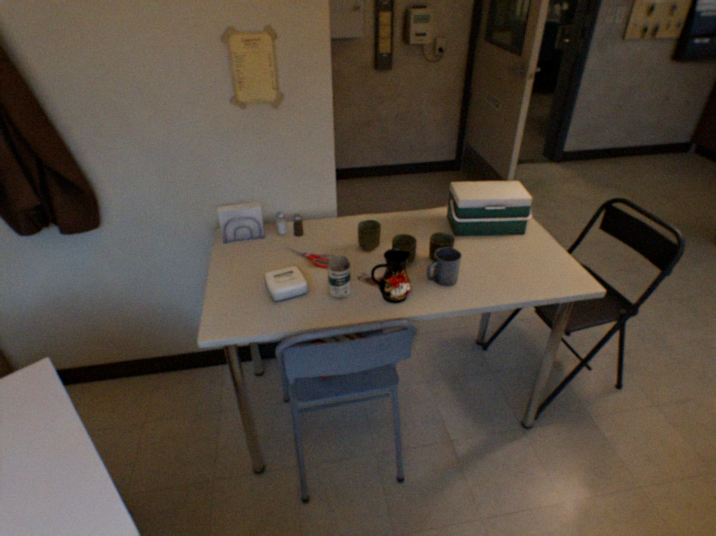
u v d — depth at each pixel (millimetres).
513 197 1580
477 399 1951
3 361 1884
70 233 1557
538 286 1403
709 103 4029
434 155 3884
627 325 2326
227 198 1676
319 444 1779
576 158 4145
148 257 1754
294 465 1706
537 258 1531
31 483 877
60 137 1458
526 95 2780
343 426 1846
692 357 2138
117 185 1577
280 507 1576
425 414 1890
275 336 1249
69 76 1367
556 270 1473
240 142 1569
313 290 1397
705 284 2605
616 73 3756
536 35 2590
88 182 1554
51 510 834
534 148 4428
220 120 1517
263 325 1267
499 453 1739
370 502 1588
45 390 1066
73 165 1474
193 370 2101
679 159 4169
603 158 4196
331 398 1410
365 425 1849
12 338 1850
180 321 1951
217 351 2077
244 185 1659
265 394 1983
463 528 1513
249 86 1471
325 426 1846
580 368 1762
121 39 1338
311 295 1377
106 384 2036
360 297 1366
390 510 1565
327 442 1786
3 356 1892
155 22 1329
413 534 1499
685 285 2599
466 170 3873
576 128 3977
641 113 4006
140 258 1750
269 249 1593
